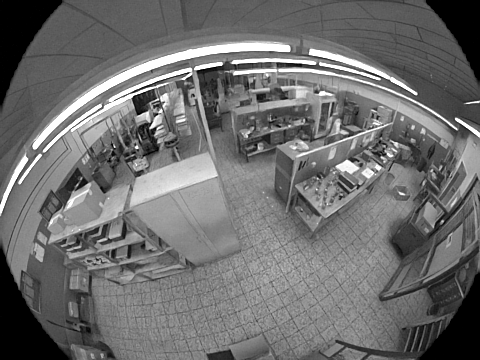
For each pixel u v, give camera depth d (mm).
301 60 1668
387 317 882
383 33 832
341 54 573
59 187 1962
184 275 2179
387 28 623
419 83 2075
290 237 2605
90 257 1172
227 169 4392
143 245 1605
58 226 744
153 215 1223
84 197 851
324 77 6771
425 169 3048
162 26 1135
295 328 1352
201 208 1423
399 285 980
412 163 3606
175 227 1441
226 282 2082
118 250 1448
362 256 1978
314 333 1210
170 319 1512
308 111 4853
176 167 1421
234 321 1557
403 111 3409
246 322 1535
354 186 2041
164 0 554
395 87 3279
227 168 4429
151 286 1951
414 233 1377
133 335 1071
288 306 1661
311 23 1514
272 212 3098
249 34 410
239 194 3594
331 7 766
